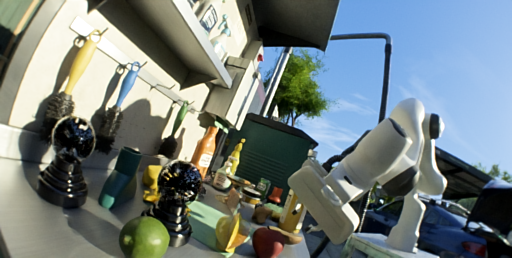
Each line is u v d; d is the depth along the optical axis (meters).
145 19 0.381
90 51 0.251
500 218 1.192
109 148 0.371
